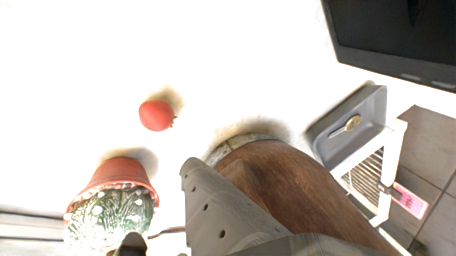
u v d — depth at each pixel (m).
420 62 0.128
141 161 0.168
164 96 0.146
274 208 0.121
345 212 0.124
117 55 0.121
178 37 0.129
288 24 0.156
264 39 0.154
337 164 0.275
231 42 0.145
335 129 0.256
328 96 0.221
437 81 0.129
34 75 0.111
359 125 0.275
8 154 0.127
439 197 0.436
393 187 0.490
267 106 0.192
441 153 0.353
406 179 0.488
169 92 0.146
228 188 0.052
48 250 0.152
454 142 0.319
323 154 0.278
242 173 0.111
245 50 0.152
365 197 0.730
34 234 0.146
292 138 0.236
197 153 0.188
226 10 0.132
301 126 0.230
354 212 0.129
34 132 0.126
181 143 0.174
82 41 0.112
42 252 0.151
